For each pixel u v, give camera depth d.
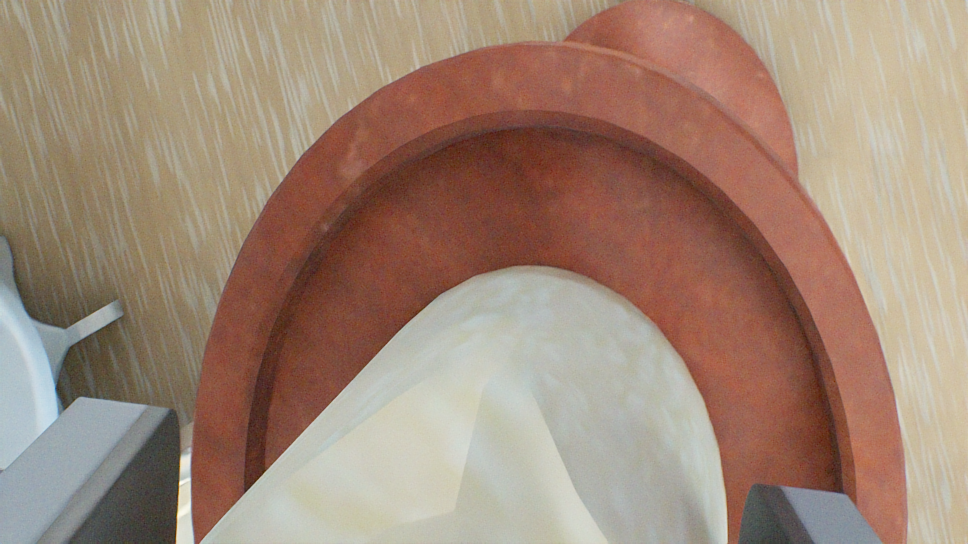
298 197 0.130
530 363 0.092
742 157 0.123
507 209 0.132
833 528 0.090
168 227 0.376
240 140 0.370
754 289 0.130
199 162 0.372
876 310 0.349
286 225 0.130
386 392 0.083
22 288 0.385
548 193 0.132
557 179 0.131
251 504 0.079
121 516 0.083
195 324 0.379
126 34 0.371
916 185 0.343
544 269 0.130
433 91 0.126
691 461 0.109
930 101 0.340
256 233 0.131
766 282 0.129
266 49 0.365
